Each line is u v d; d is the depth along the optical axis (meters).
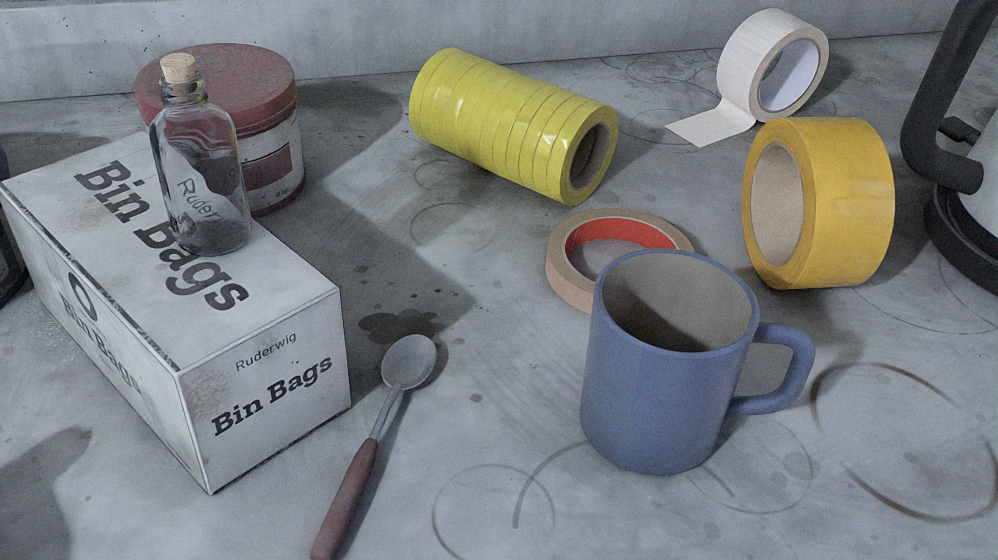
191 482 0.447
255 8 0.728
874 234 0.520
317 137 0.708
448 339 0.536
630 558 0.425
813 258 0.524
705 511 0.448
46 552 0.413
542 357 0.528
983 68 0.863
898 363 0.538
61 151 0.675
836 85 0.820
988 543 0.441
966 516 0.453
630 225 0.612
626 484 0.459
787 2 0.855
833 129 0.532
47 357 0.509
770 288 0.587
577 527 0.437
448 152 0.699
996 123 0.593
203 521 0.430
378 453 0.467
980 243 0.601
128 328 0.406
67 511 0.431
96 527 0.425
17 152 0.671
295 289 0.429
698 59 0.849
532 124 0.610
